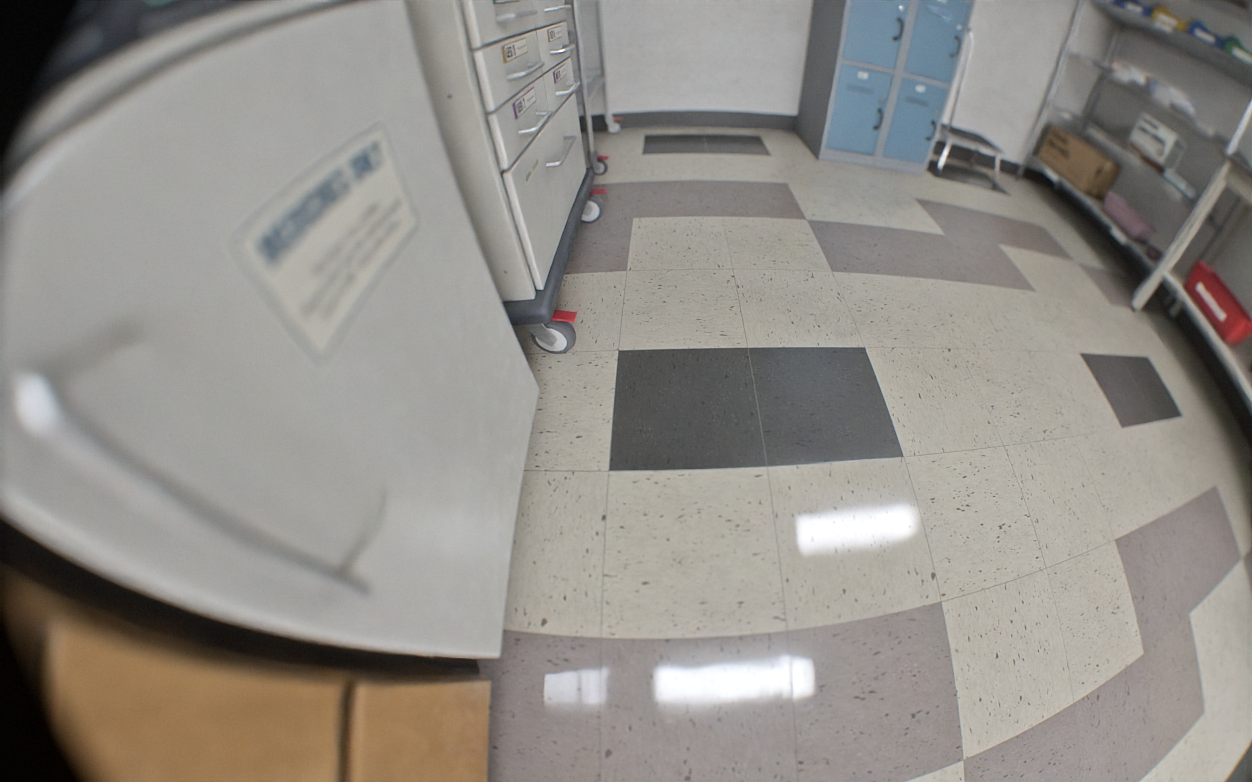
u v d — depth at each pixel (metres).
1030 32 1.148
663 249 1.167
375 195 0.262
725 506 0.703
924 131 1.446
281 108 0.141
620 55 1.560
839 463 0.749
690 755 0.454
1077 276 1.230
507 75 0.492
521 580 0.617
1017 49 1.259
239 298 0.143
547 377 0.879
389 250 0.293
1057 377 0.880
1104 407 0.811
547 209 0.771
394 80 0.247
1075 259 1.324
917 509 0.684
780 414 0.819
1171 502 0.600
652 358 0.910
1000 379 0.874
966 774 0.376
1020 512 0.658
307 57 0.144
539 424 0.806
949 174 1.727
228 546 0.106
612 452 0.769
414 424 0.342
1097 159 1.238
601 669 0.535
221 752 0.067
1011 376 0.880
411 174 0.309
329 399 0.228
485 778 0.330
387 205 0.281
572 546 0.658
